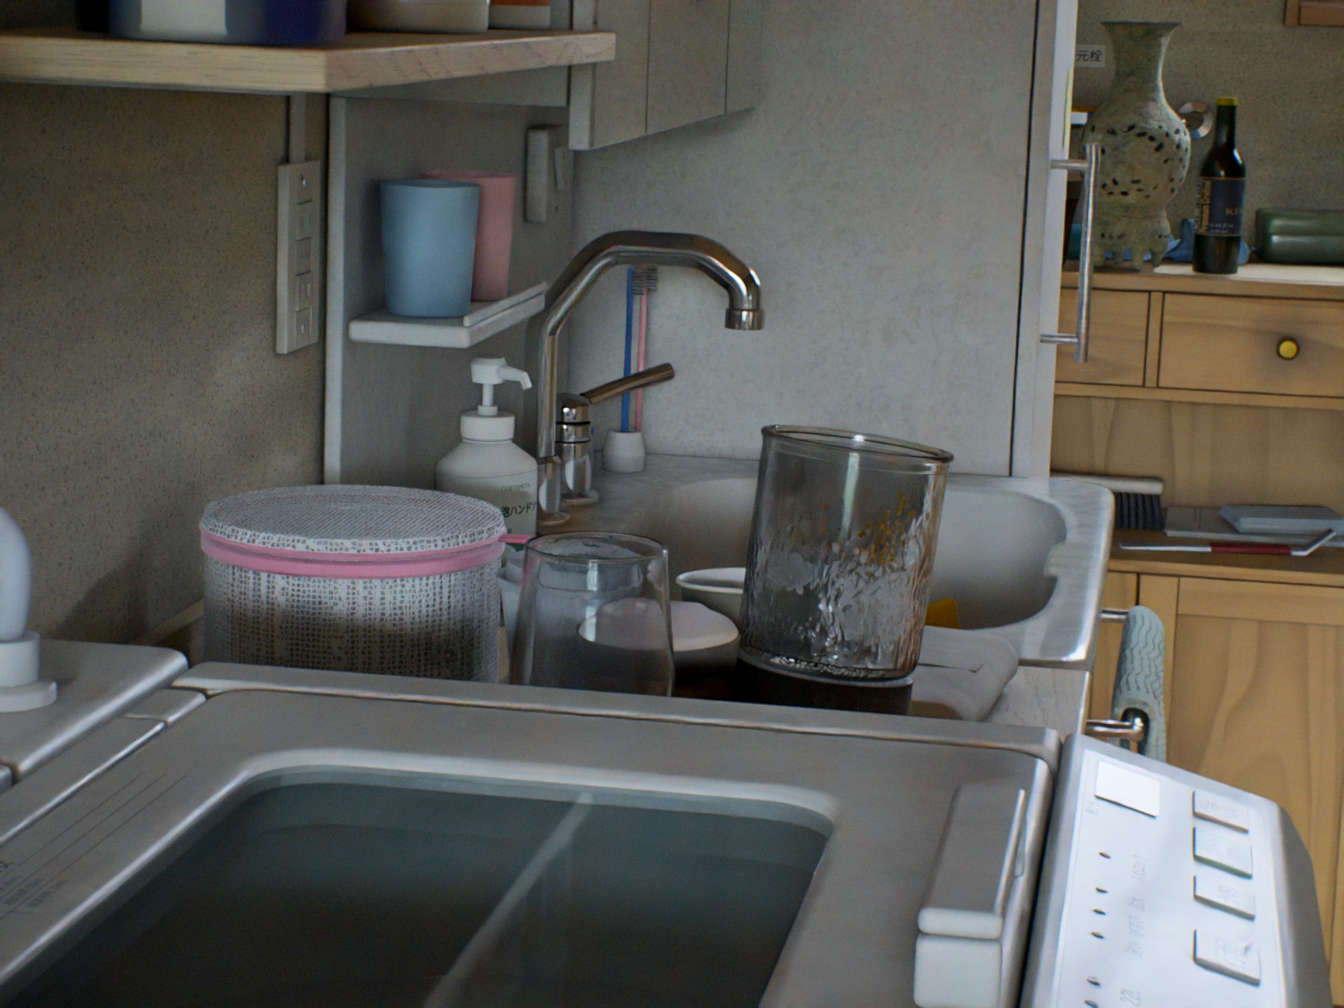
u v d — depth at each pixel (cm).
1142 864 102.2
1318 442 368.3
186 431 170.7
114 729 111.7
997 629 201.5
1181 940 95.4
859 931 91.0
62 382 151.2
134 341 161.3
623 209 269.3
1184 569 336.6
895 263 265.6
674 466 263.7
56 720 111.2
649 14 208.8
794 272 267.4
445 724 114.1
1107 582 338.5
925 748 113.1
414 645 175.5
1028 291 264.0
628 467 259.2
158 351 165.2
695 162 267.4
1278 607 335.5
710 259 227.9
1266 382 331.6
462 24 164.5
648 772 108.4
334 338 196.7
